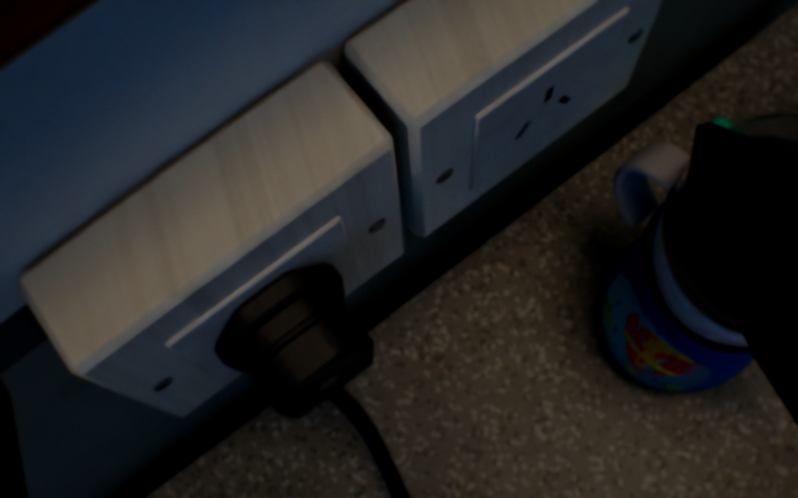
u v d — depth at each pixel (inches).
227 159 8.07
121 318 7.70
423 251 16.67
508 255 16.42
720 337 11.44
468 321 16.12
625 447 15.41
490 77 8.28
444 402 15.74
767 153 2.97
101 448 13.67
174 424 15.23
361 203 8.77
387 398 15.80
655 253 11.83
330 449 15.59
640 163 12.22
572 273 16.29
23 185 6.97
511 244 16.48
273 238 8.02
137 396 9.05
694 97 17.14
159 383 9.15
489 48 8.28
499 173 11.11
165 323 7.96
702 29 16.87
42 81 6.14
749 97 17.11
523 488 15.29
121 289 7.78
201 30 6.91
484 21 8.35
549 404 15.67
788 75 17.21
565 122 11.19
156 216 7.95
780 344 3.02
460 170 9.98
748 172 2.94
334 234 8.83
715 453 15.31
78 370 7.64
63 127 6.73
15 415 10.46
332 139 8.08
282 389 8.70
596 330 15.99
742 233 3.07
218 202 7.96
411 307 16.23
